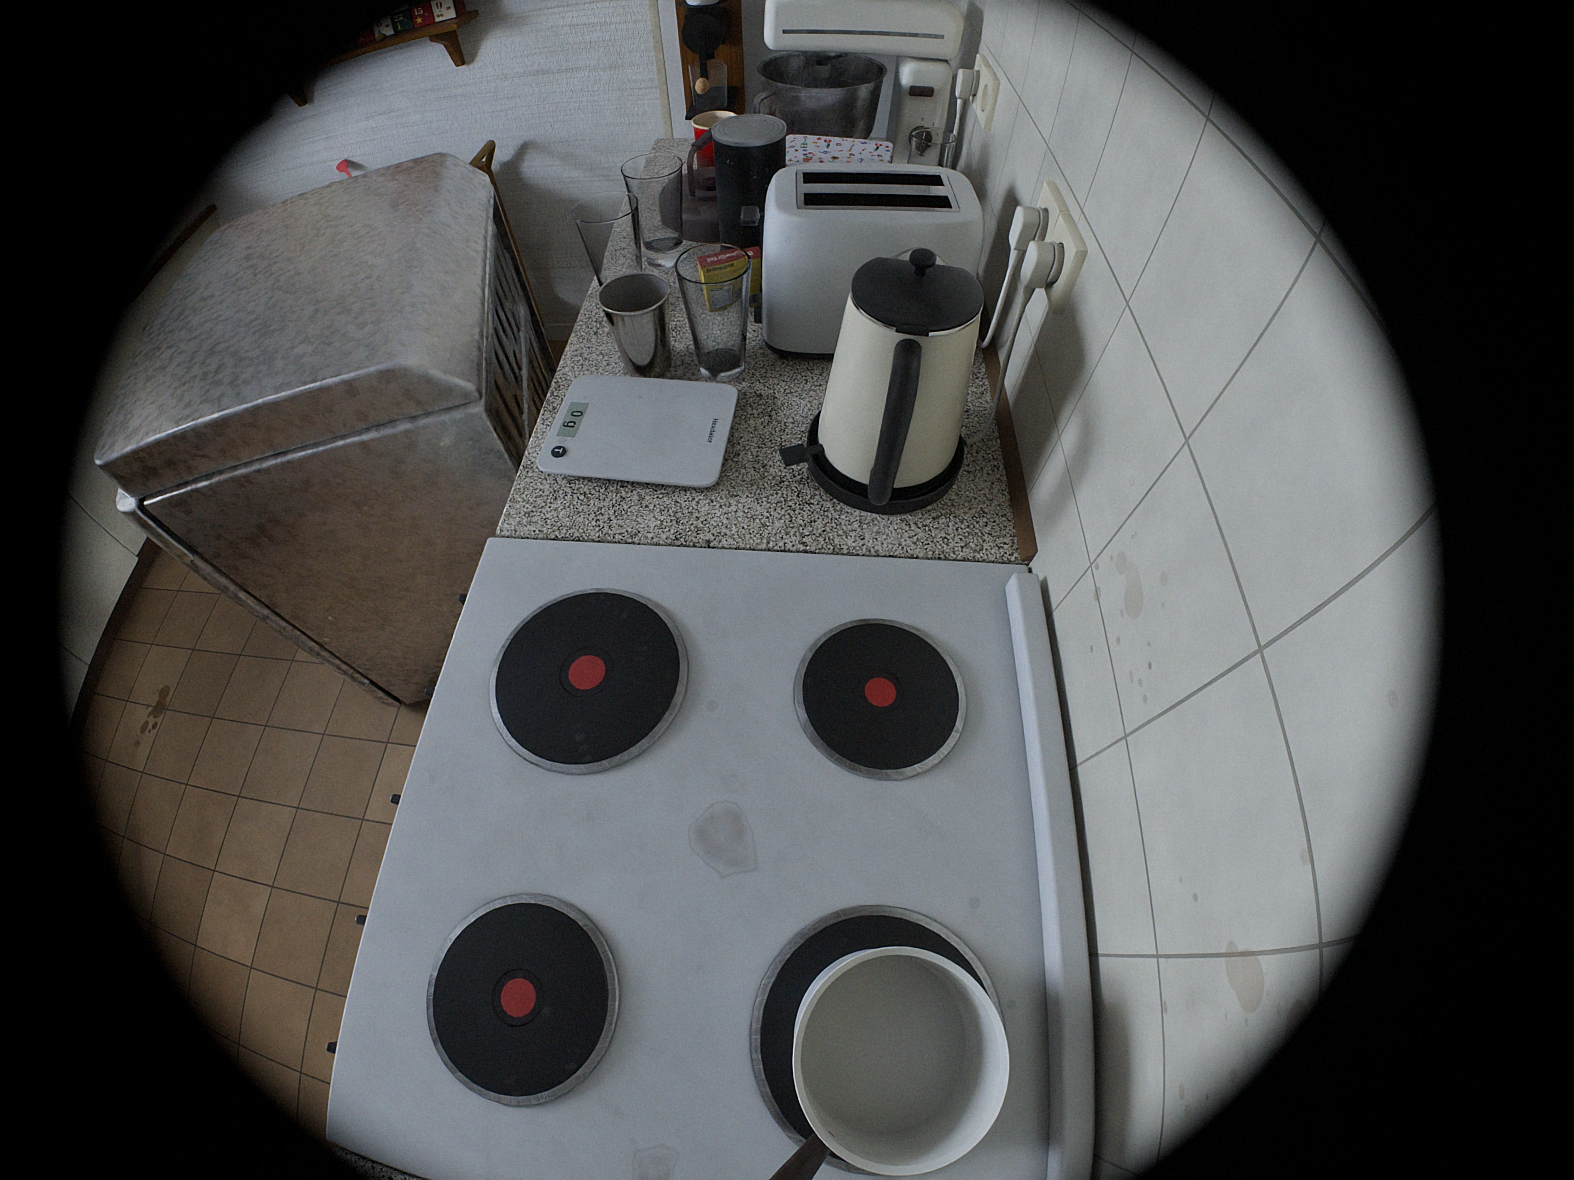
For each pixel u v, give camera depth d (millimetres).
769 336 777
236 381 748
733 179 767
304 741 1498
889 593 613
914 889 477
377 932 469
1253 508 300
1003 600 605
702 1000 442
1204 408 344
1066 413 551
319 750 1485
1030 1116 390
